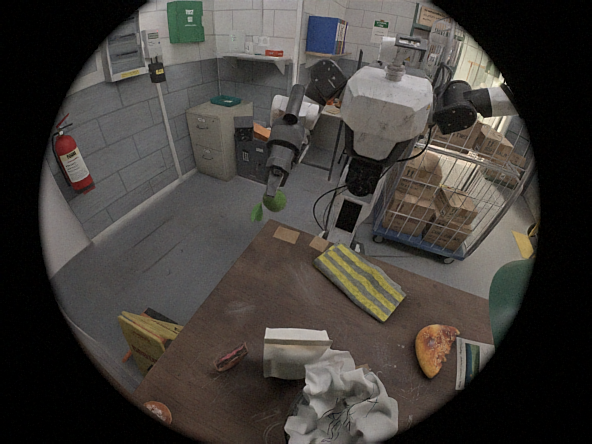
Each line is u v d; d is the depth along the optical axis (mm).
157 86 1660
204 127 2029
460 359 401
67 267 1407
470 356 404
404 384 373
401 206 1591
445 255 1620
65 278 1336
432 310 494
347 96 669
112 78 1246
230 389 356
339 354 271
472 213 1428
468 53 4544
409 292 530
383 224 1745
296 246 620
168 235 1752
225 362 364
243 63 2083
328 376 236
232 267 554
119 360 1029
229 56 1975
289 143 512
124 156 1639
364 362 405
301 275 551
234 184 2353
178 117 2003
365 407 206
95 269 1439
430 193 1550
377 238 1804
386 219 1706
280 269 560
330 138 3075
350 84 644
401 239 1687
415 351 422
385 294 514
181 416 310
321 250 615
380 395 207
